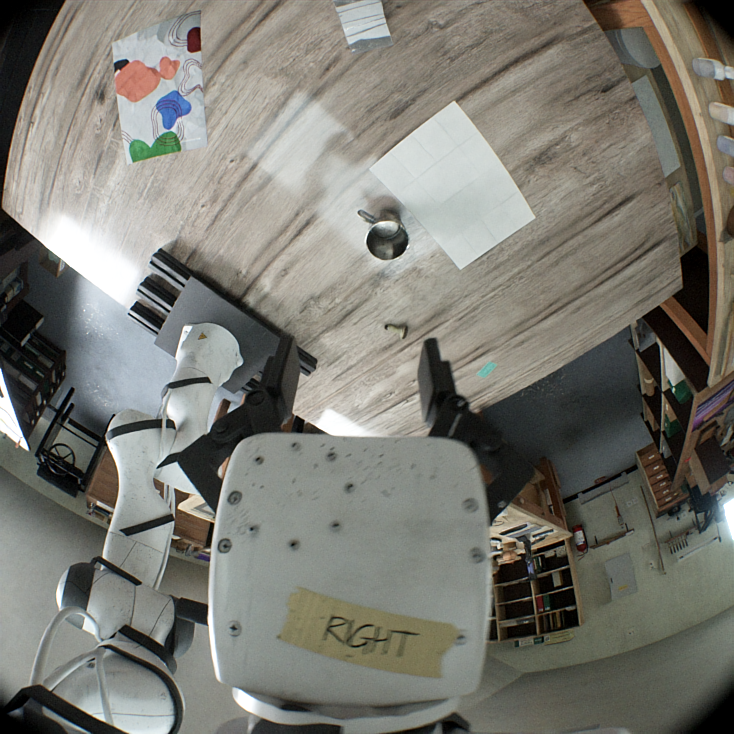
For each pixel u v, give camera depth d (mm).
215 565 82
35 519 1630
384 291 717
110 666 133
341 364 889
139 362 1981
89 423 2724
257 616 70
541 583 3359
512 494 116
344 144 486
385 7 291
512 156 477
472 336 803
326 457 112
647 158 403
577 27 249
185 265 662
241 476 106
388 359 871
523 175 501
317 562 83
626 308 698
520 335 794
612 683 1204
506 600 3563
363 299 735
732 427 950
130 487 428
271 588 77
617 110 352
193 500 1472
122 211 545
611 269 621
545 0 226
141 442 473
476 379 921
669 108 651
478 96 402
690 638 1117
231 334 753
